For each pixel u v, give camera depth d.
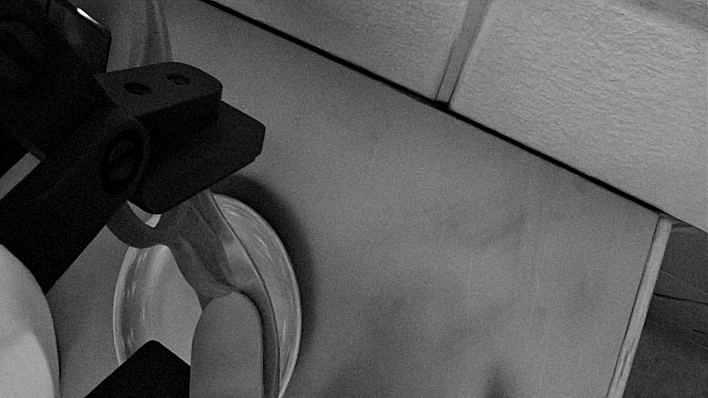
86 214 0.071
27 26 0.058
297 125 0.384
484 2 0.221
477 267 0.364
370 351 0.370
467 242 0.366
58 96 0.065
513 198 0.364
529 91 0.277
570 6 0.185
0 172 0.078
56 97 0.065
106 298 0.394
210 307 0.143
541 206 0.361
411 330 0.367
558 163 0.386
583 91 0.245
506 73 0.270
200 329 0.142
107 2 0.406
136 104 0.085
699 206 0.316
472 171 0.368
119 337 0.363
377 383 0.368
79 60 0.067
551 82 0.253
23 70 0.058
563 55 0.222
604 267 0.354
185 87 0.099
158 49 0.130
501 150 0.366
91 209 0.071
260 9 0.368
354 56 0.371
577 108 0.267
